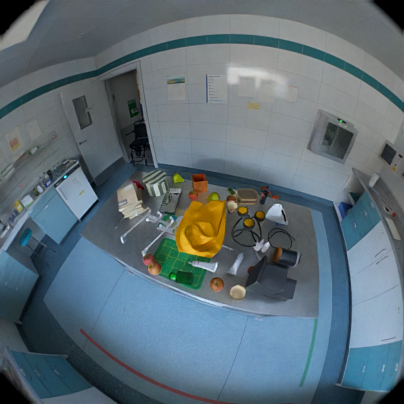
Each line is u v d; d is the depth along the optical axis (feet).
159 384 2.087
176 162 9.103
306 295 1.814
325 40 1.861
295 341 2.914
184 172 9.388
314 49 2.441
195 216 3.024
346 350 1.843
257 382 2.083
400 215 2.520
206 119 6.537
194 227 2.790
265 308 1.785
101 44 3.278
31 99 2.465
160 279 2.167
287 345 2.881
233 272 2.143
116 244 2.590
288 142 5.905
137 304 4.091
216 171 8.616
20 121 2.426
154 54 4.463
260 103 5.157
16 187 3.172
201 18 2.797
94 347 2.586
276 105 4.950
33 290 3.199
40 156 4.327
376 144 3.516
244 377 2.298
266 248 2.332
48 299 3.288
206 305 4.193
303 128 5.137
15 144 2.609
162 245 2.606
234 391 1.932
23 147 3.139
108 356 2.492
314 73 3.227
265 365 2.512
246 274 2.211
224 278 2.184
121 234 2.760
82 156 6.783
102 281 4.519
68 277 4.325
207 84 5.228
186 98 5.990
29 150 3.551
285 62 3.440
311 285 1.918
